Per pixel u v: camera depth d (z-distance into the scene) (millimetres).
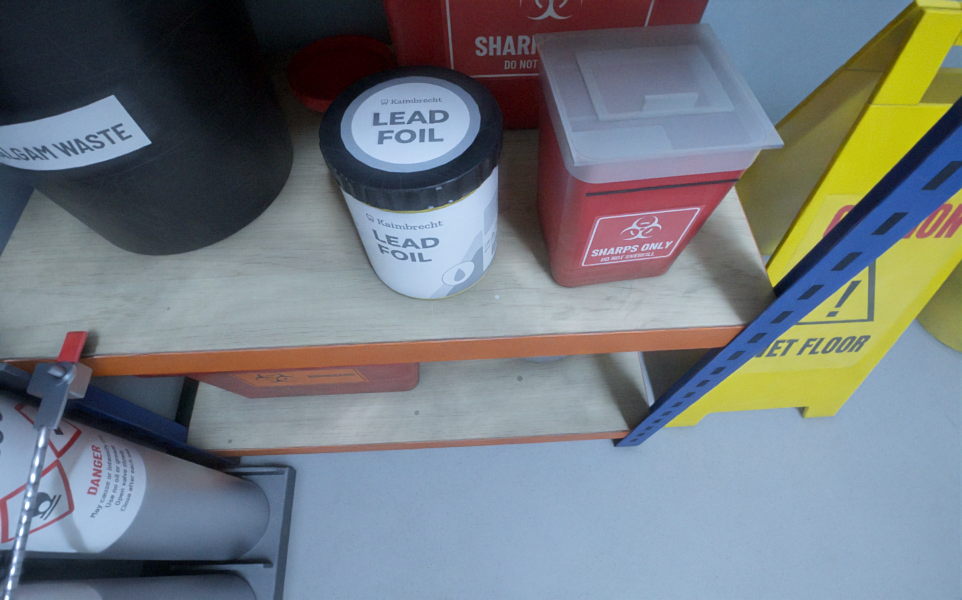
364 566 686
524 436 678
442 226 297
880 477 737
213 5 286
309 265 394
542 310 373
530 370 720
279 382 612
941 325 823
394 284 367
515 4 347
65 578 474
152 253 393
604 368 720
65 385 321
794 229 476
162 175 322
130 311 375
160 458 475
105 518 383
